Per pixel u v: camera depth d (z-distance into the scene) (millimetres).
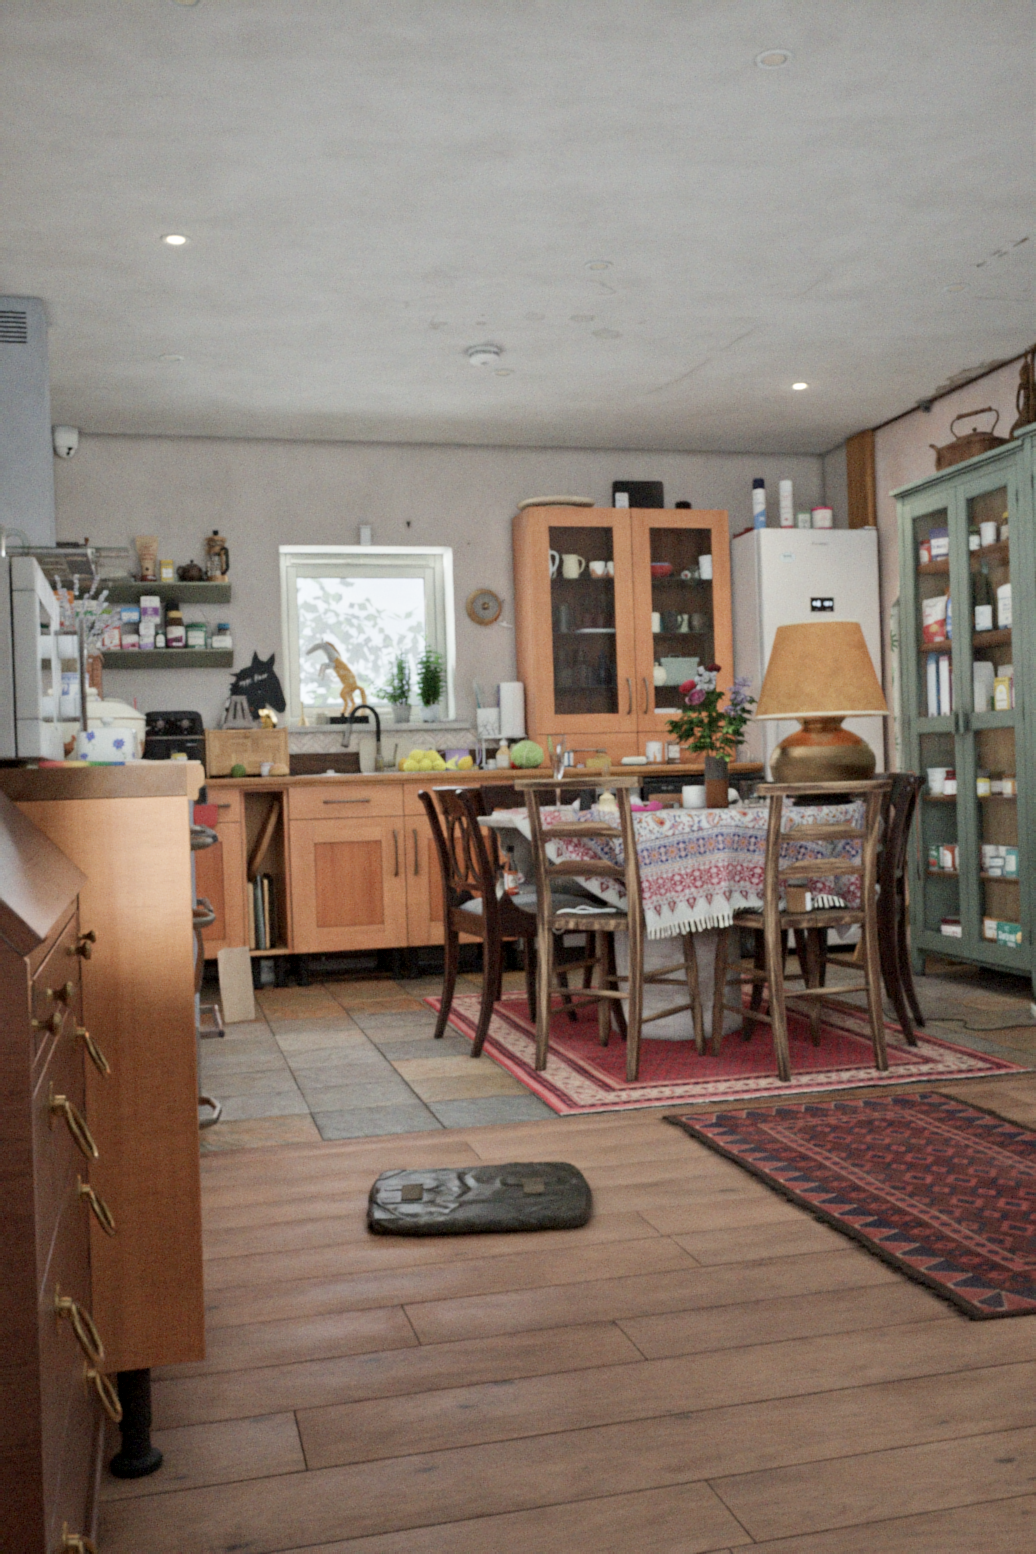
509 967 6531
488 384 5835
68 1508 1250
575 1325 2263
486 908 4453
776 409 6393
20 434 4633
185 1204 1797
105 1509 1735
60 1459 1193
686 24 3075
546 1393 2018
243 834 6034
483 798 4426
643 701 6742
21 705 1789
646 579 6749
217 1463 1842
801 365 5706
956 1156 3146
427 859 6211
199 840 2032
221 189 3847
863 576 6692
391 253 4352
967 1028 4665
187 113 3408
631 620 6729
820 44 3178
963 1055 4225
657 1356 2133
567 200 3993
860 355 5594
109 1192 1774
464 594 6874
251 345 5219
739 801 5321
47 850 1558
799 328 5225
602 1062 4288
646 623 6747
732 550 6888
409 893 6190
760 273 4631
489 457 6908
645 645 6746
